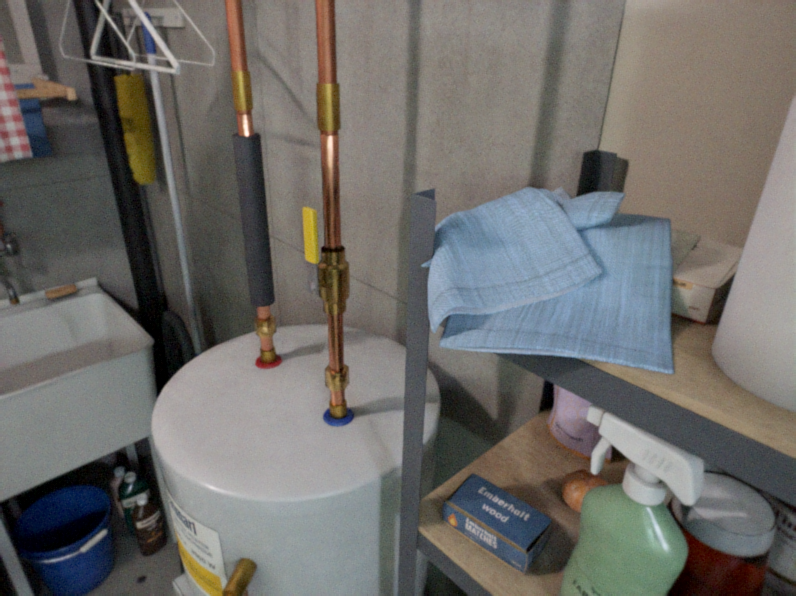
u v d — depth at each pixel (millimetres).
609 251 480
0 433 1442
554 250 490
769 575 587
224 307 1789
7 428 1449
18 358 1839
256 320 913
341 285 715
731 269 470
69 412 1549
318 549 749
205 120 1497
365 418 830
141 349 1623
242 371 934
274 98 1219
